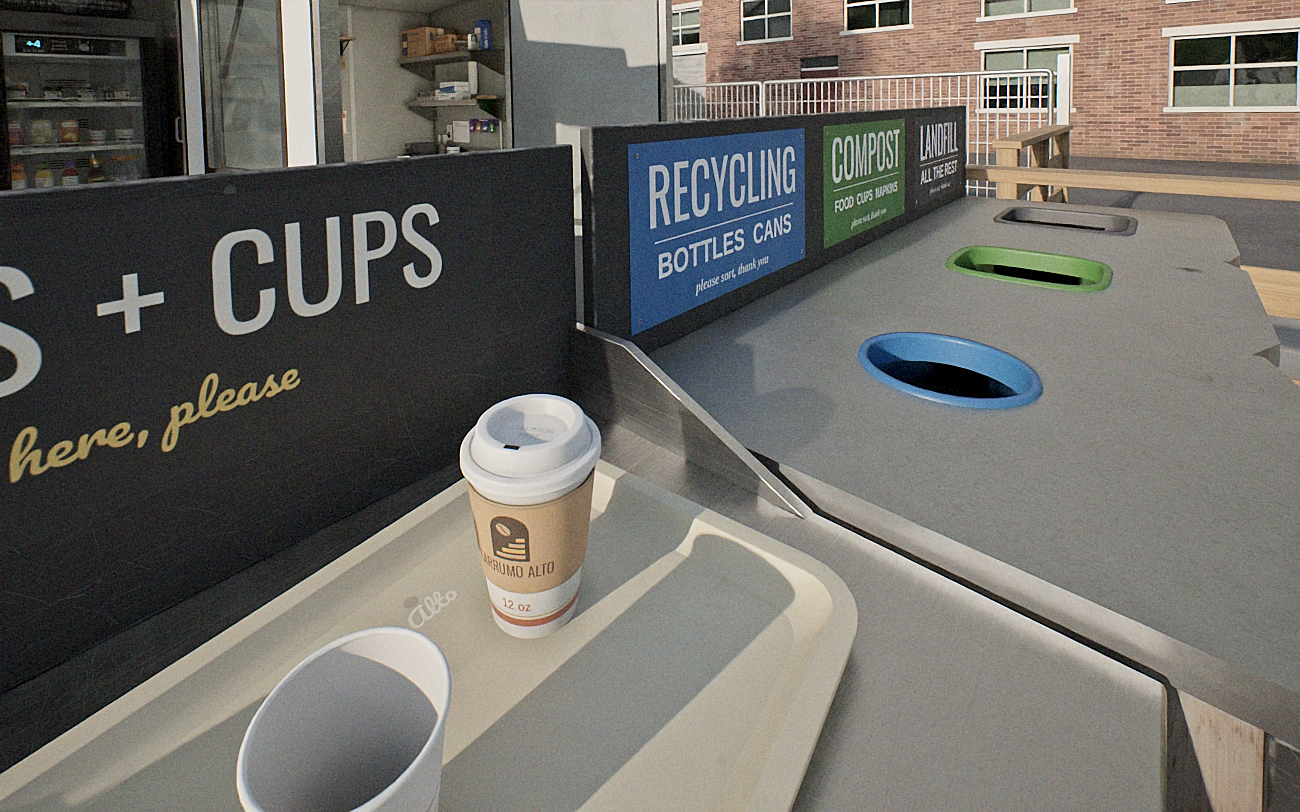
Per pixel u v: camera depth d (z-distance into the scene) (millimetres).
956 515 451
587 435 393
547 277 646
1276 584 382
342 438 487
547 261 646
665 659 356
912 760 302
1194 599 372
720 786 289
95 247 372
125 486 385
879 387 654
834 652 339
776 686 337
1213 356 715
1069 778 293
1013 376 703
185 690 330
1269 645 340
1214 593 376
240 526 434
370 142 4093
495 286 596
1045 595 389
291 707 255
